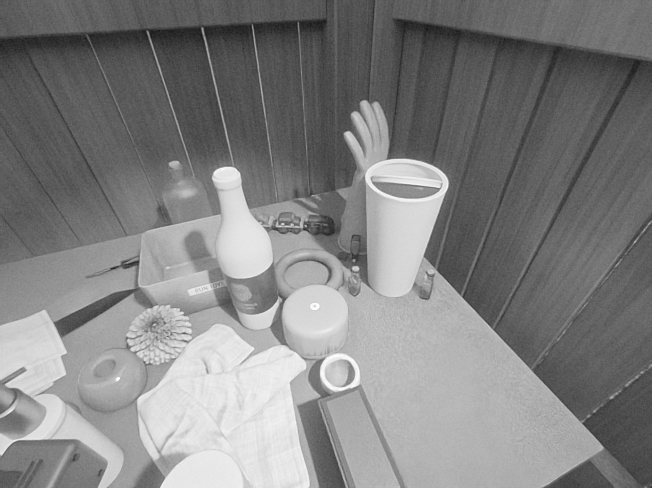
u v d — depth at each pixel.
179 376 0.481
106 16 0.601
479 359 0.506
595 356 0.544
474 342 0.529
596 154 0.468
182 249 0.660
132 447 0.417
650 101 0.396
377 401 0.458
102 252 0.718
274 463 0.396
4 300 0.613
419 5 0.657
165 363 0.508
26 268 0.681
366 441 0.346
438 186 0.467
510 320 0.707
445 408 0.449
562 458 0.401
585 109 0.462
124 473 0.395
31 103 0.668
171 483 0.224
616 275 0.484
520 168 0.589
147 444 0.411
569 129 0.489
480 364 0.499
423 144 0.827
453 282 0.858
